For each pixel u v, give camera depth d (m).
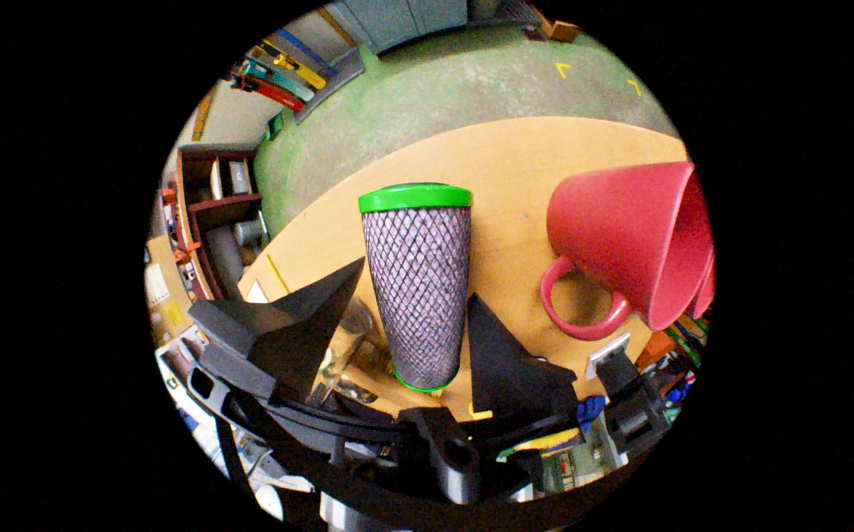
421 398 0.181
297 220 0.145
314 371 0.054
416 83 0.510
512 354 0.067
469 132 0.088
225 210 0.670
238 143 0.526
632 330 0.117
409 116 0.616
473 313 0.104
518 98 0.458
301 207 0.956
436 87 0.512
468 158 0.097
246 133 0.512
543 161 0.085
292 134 0.697
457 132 0.090
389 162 0.108
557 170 0.084
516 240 0.116
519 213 0.107
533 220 0.106
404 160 0.106
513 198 0.103
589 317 0.127
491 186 0.103
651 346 0.477
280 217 1.033
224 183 0.702
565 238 0.081
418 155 0.102
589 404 0.181
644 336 0.113
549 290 0.103
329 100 0.576
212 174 0.446
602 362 0.132
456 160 0.100
